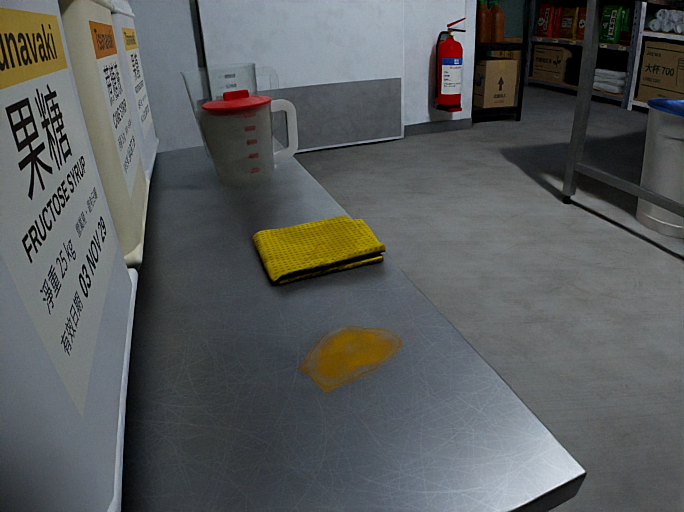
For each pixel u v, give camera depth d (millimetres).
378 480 262
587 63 1356
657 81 3015
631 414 745
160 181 805
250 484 263
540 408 784
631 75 3216
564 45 4164
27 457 153
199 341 390
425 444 284
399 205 1664
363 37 2159
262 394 331
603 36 3374
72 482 177
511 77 2777
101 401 235
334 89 2234
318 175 2020
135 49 778
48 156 227
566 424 745
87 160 314
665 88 2965
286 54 2074
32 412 157
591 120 2928
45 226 206
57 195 233
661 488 605
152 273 502
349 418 307
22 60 201
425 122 2599
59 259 218
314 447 286
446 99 2403
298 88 2170
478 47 2553
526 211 1570
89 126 382
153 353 377
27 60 208
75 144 287
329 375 346
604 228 1424
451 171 1992
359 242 517
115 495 212
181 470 272
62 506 170
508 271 1215
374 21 2138
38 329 174
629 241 1335
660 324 963
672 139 1219
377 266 492
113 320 305
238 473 270
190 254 539
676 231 1331
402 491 254
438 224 1503
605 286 1121
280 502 251
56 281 208
